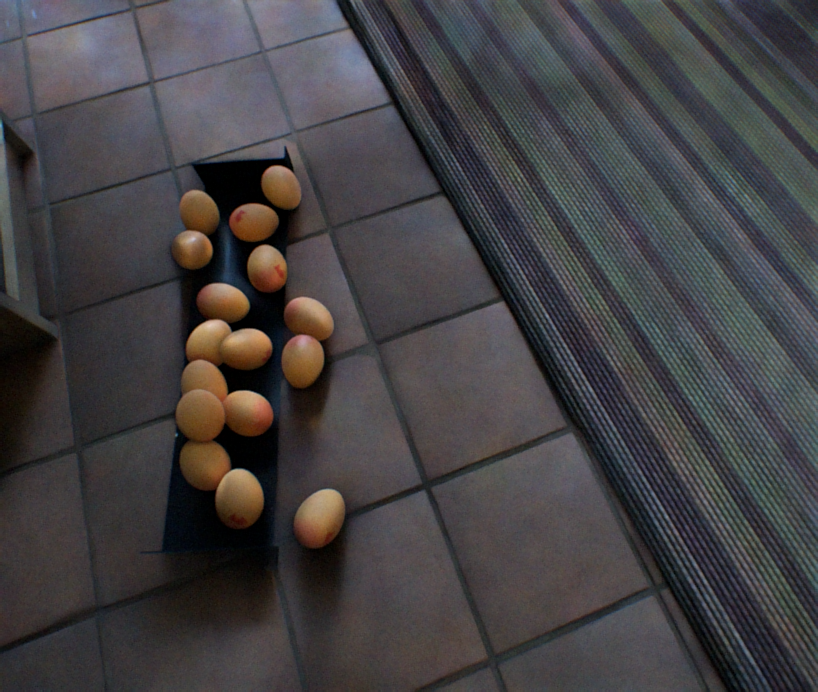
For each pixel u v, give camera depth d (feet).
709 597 1.543
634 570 1.596
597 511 1.663
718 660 1.482
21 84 2.426
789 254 1.979
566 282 1.954
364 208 2.126
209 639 1.548
